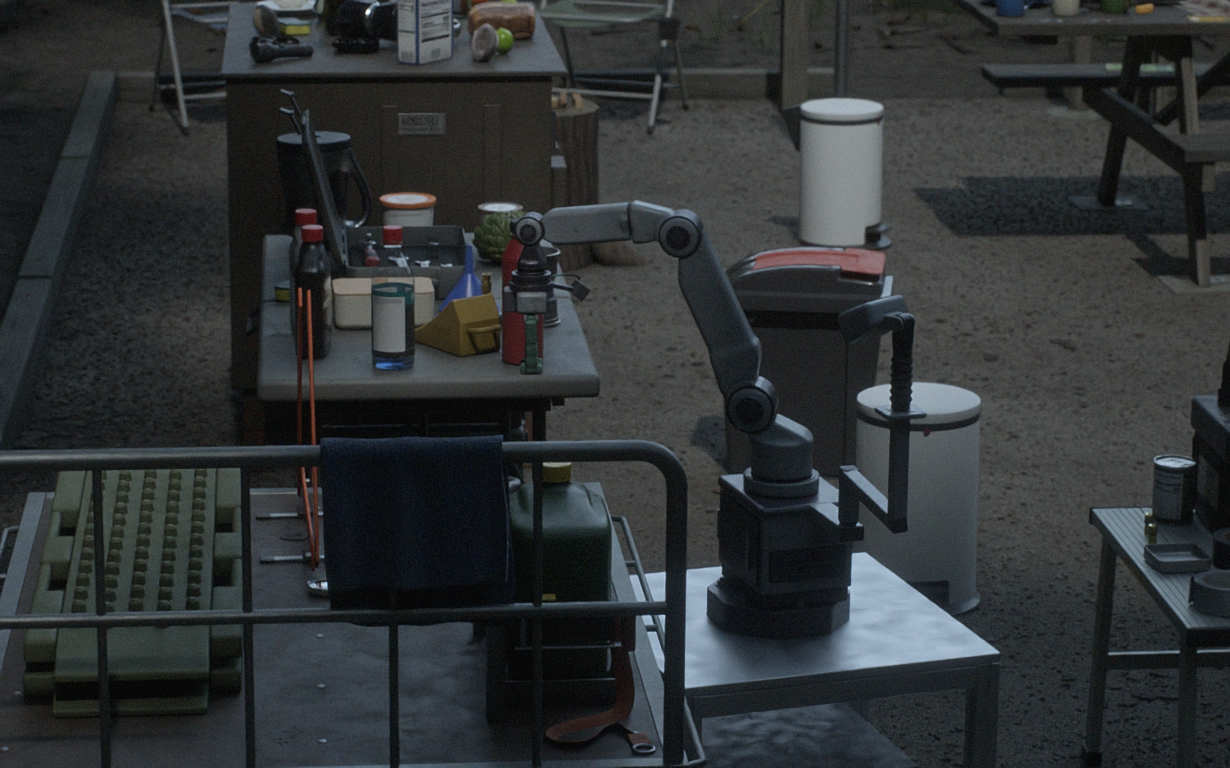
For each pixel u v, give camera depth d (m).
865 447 6.795
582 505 4.502
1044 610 6.850
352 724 4.405
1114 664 5.941
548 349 5.869
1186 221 9.888
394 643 4.200
